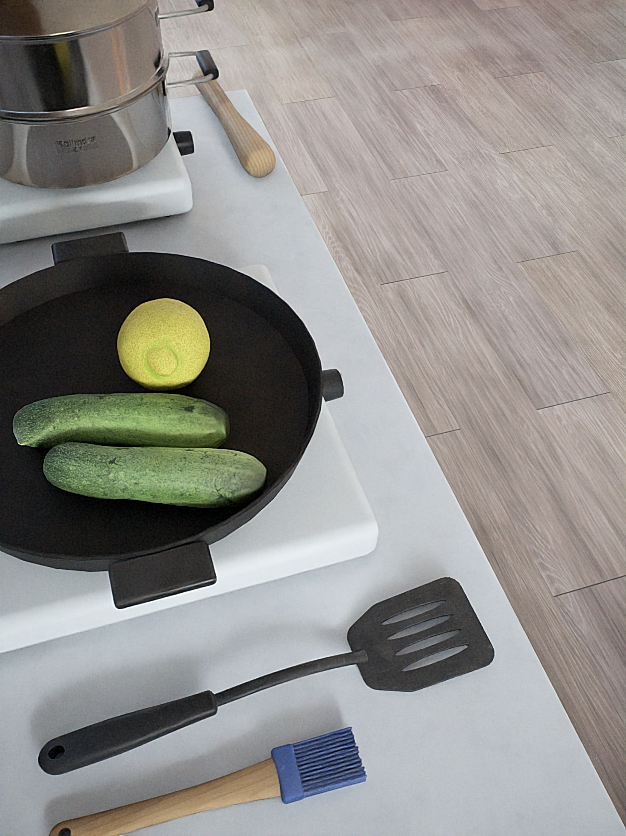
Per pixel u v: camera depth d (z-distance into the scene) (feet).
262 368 2.370
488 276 7.014
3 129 2.739
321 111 8.696
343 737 1.874
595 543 5.319
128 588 1.804
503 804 1.820
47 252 3.021
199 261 2.529
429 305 6.763
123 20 2.574
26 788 1.823
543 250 7.255
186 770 1.854
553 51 9.661
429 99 8.898
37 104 2.650
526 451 5.796
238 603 2.123
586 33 9.975
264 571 2.051
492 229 7.437
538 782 1.851
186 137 3.267
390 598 2.117
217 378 2.342
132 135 2.872
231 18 10.058
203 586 1.830
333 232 7.366
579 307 6.781
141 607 1.999
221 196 3.265
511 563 5.212
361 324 2.805
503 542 5.311
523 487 5.595
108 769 1.852
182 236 3.096
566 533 5.364
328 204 7.635
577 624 4.949
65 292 2.546
